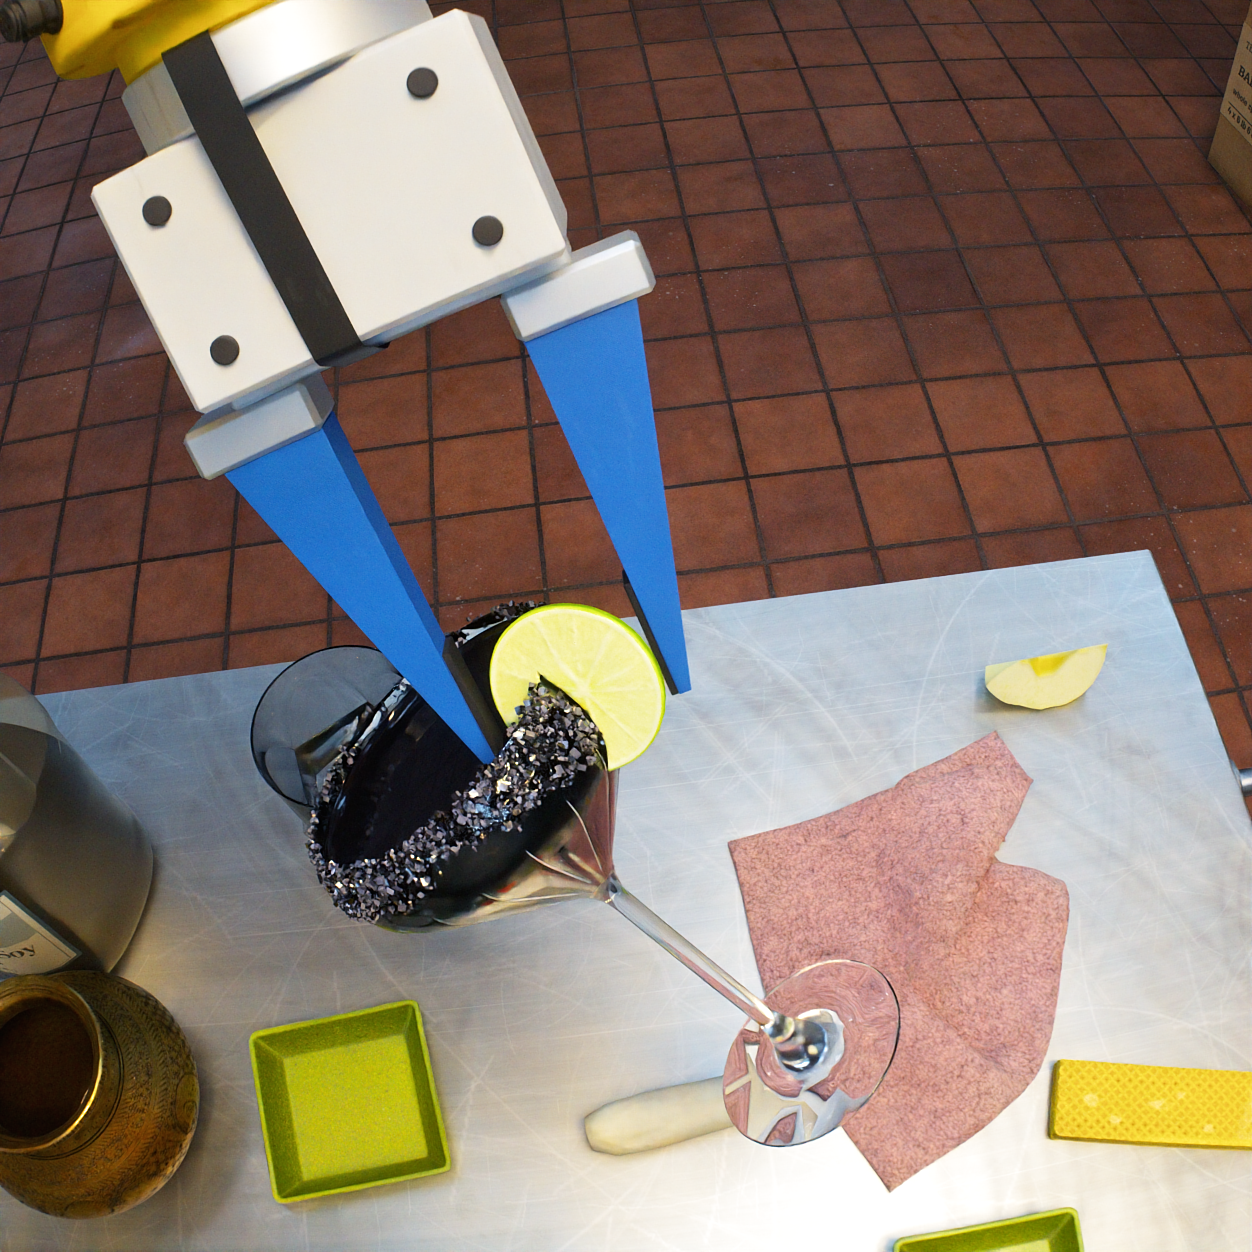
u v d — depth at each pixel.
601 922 0.623
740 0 2.719
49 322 2.253
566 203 2.318
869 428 1.968
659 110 2.475
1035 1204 0.530
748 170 2.346
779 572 1.828
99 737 0.697
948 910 0.581
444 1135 0.548
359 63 0.224
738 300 2.143
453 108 0.229
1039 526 1.847
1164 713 0.665
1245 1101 0.533
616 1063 0.583
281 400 0.271
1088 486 1.884
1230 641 1.717
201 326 0.245
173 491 1.987
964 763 0.652
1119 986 0.584
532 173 0.237
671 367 2.063
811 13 2.675
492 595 1.836
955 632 0.702
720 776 0.663
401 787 0.347
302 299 0.242
